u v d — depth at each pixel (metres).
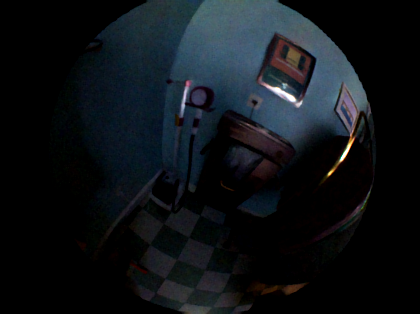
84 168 0.212
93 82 0.124
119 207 0.550
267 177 0.580
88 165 0.242
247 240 0.736
